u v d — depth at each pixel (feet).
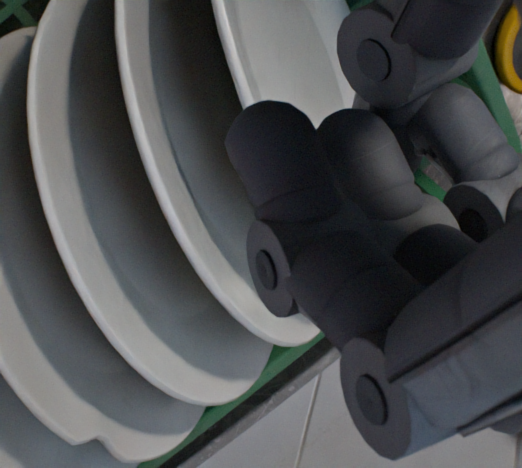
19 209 1.416
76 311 1.493
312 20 1.796
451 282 0.268
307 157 0.395
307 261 0.369
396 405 0.307
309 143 0.399
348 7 1.951
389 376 0.304
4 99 1.413
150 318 1.421
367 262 0.357
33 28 1.506
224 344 1.625
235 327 1.693
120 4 1.221
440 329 0.266
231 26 1.209
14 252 1.374
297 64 1.603
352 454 2.328
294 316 1.559
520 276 0.223
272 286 0.391
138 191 1.517
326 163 0.405
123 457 1.423
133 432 1.495
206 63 1.577
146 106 1.242
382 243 0.418
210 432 2.513
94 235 1.333
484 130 0.445
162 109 1.354
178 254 1.595
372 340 0.316
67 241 1.199
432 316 0.273
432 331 0.272
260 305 1.439
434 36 0.407
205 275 1.253
